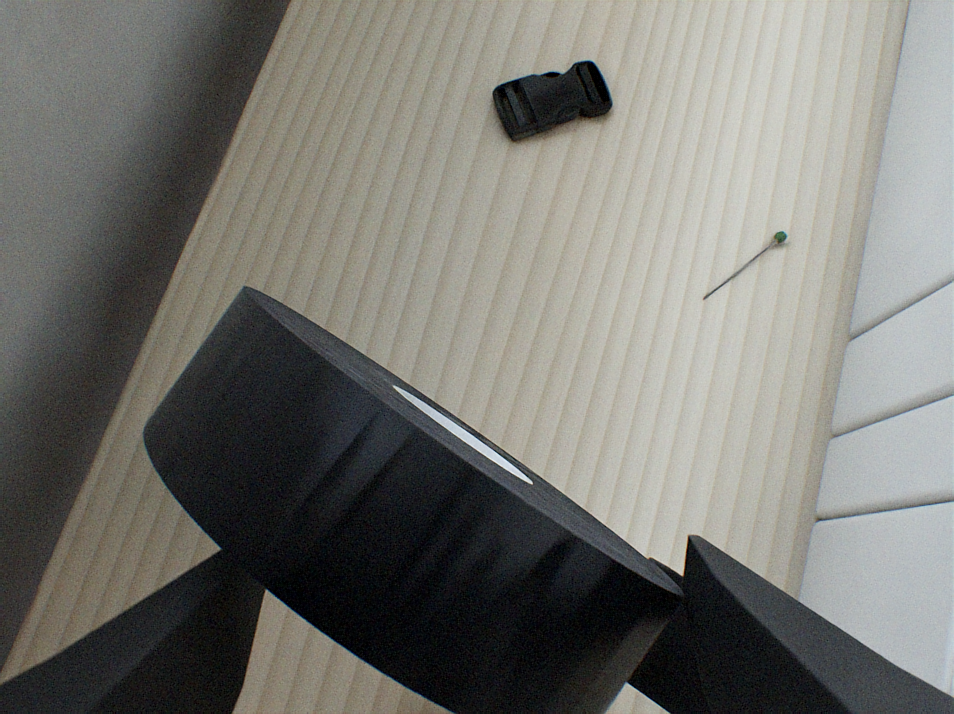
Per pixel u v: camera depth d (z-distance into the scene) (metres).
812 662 0.087
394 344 0.266
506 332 0.269
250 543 0.093
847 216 0.285
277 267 0.272
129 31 0.271
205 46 0.326
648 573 0.112
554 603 0.096
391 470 0.092
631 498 0.256
